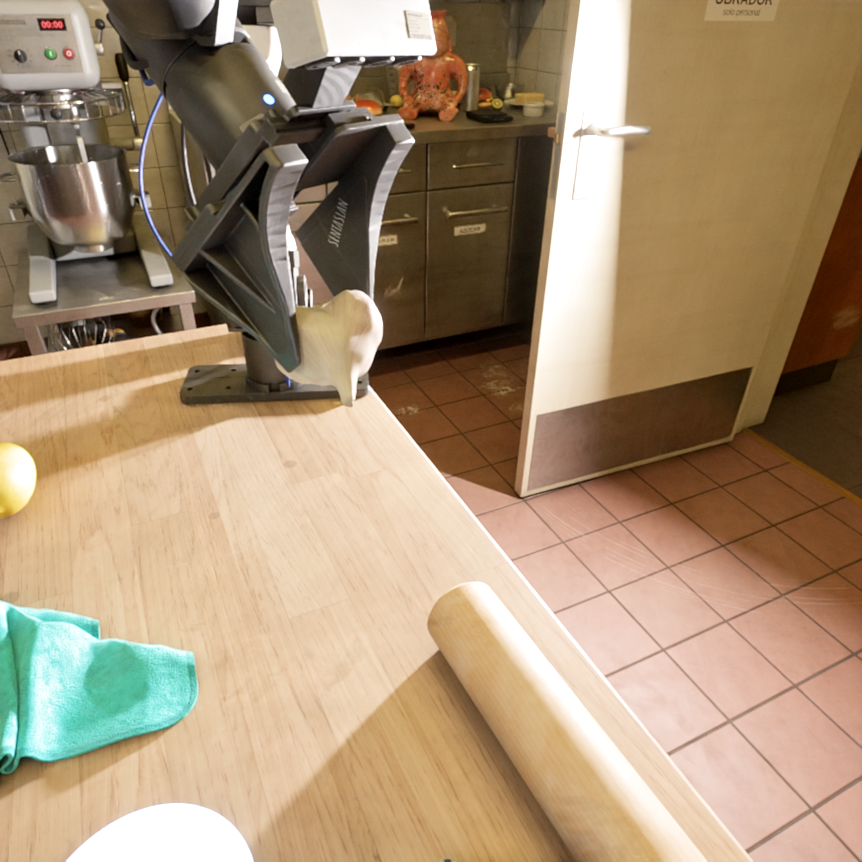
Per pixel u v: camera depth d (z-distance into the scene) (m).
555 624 0.457
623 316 1.754
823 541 1.847
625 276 1.685
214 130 0.336
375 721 0.394
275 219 0.317
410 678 0.419
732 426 2.204
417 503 0.563
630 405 1.949
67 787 0.358
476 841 0.339
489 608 0.405
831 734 1.360
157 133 2.407
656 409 2.005
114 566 0.496
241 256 0.348
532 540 1.832
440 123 2.249
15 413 0.672
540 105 2.375
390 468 0.605
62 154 2.095
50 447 0.624
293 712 0.398
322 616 0.460
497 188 2.375
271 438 0.642
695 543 1.832
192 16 0.304
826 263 2.238
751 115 1.577
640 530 1.874
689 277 1.774
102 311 2.021
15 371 0.746
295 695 0.407
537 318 1.673
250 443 0.634
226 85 0.330
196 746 0.379
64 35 1.690
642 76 1.413
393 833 0.341
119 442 0.632
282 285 0.340
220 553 0.509
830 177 1.857
